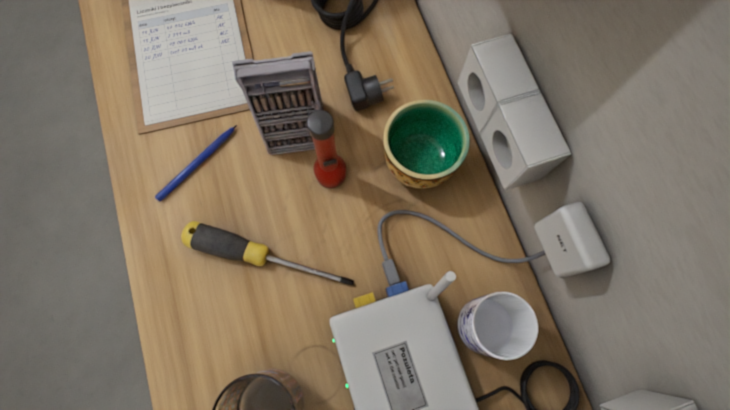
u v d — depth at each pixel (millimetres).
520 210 530
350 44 626
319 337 515
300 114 517
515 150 394
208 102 595
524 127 391
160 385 500
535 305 527
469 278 536
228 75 607
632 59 292
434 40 634
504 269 539
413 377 468
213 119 592
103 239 1406
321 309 524
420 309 488
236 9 638
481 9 471
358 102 571
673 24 254
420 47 626
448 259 542
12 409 1267
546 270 512
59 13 1642
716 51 235
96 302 1352
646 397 368
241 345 512
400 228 552
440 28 598
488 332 512
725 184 254
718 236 269
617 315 400
